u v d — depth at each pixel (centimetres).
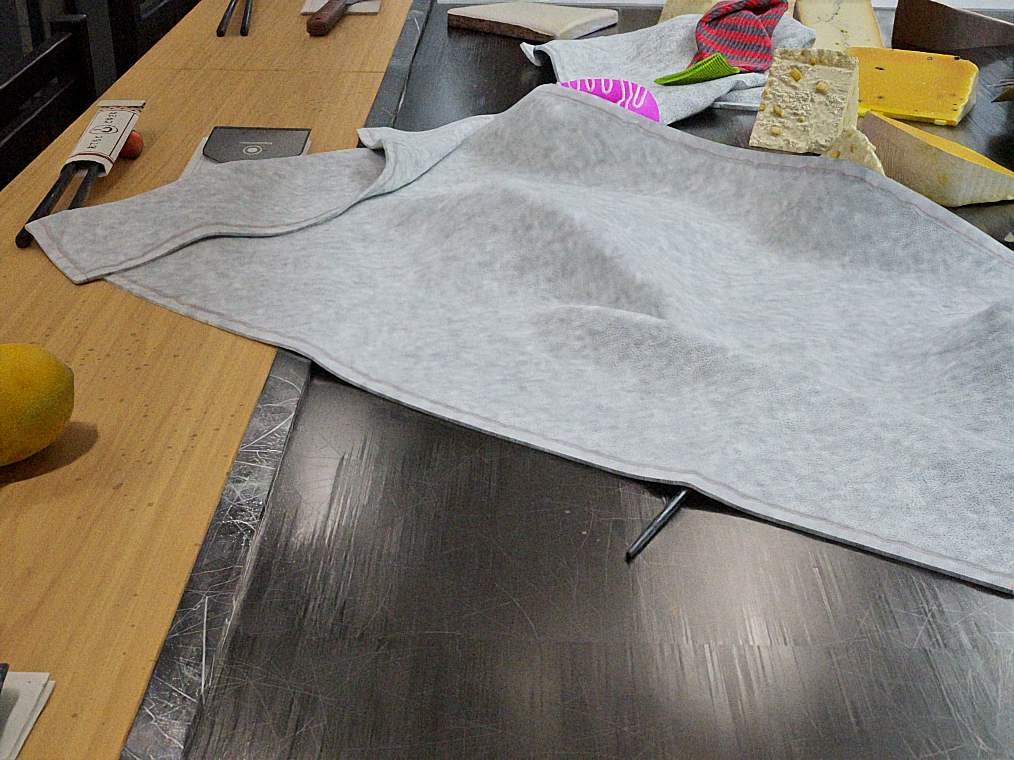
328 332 74.2
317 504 60.1
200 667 49.2
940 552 56.9
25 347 61.2
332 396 69.2
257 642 51.5
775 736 47.2
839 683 49.7
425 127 110.9
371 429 66.2
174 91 118.2
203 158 100.6
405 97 118.8
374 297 79.5
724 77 115.7
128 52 191.1
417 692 49.0
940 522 59.0
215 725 47.4
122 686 48.6
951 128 112.3
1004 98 113.1
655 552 57.1
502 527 58.7
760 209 90.1
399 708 48.3
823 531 58.2
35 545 56.4
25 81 149.0
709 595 54.5
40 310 77.2
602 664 50.6
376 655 50.9
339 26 141.0
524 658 50.8
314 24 135.9
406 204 88.4
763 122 107.4
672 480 61.1
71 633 51.2
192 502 59.4
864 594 54.6
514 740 46.9
